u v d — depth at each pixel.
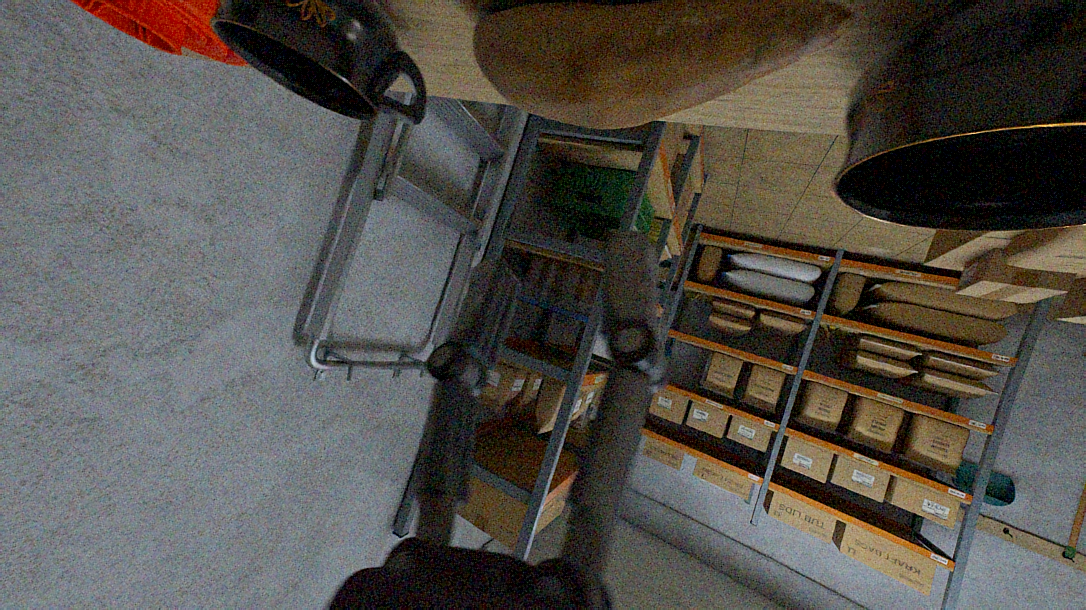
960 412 2.938
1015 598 2.779
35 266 0.542
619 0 0.212
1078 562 2.706
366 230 0.920
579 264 1.286
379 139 0.829
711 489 3.396
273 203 0.736
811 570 3.111
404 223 1.012
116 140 0.564
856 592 3.015
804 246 2.999
